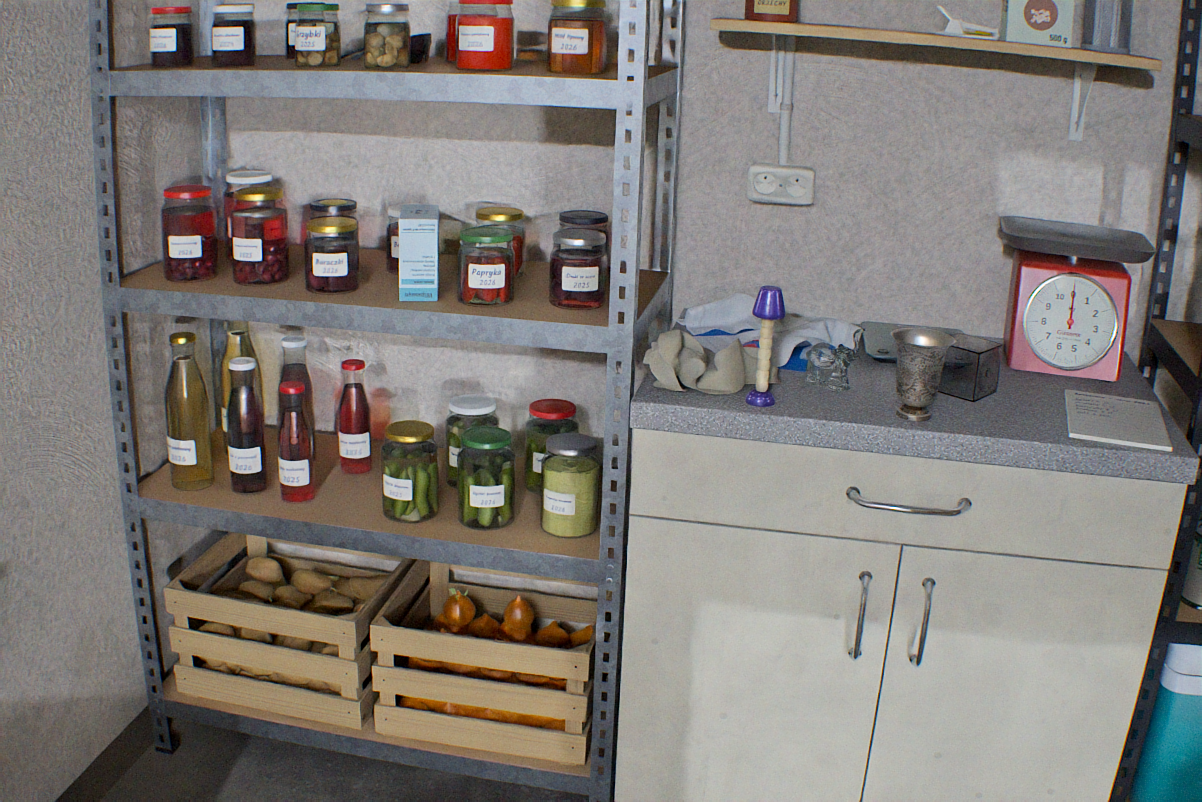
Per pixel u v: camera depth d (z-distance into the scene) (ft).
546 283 6.786
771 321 5.552
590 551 6.489
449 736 7.048
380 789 7.315
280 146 7.536
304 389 6.786
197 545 8.052
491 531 6.683
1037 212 6.680
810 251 7.043
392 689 7.021
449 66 6.258
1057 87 6.437
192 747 7.595
